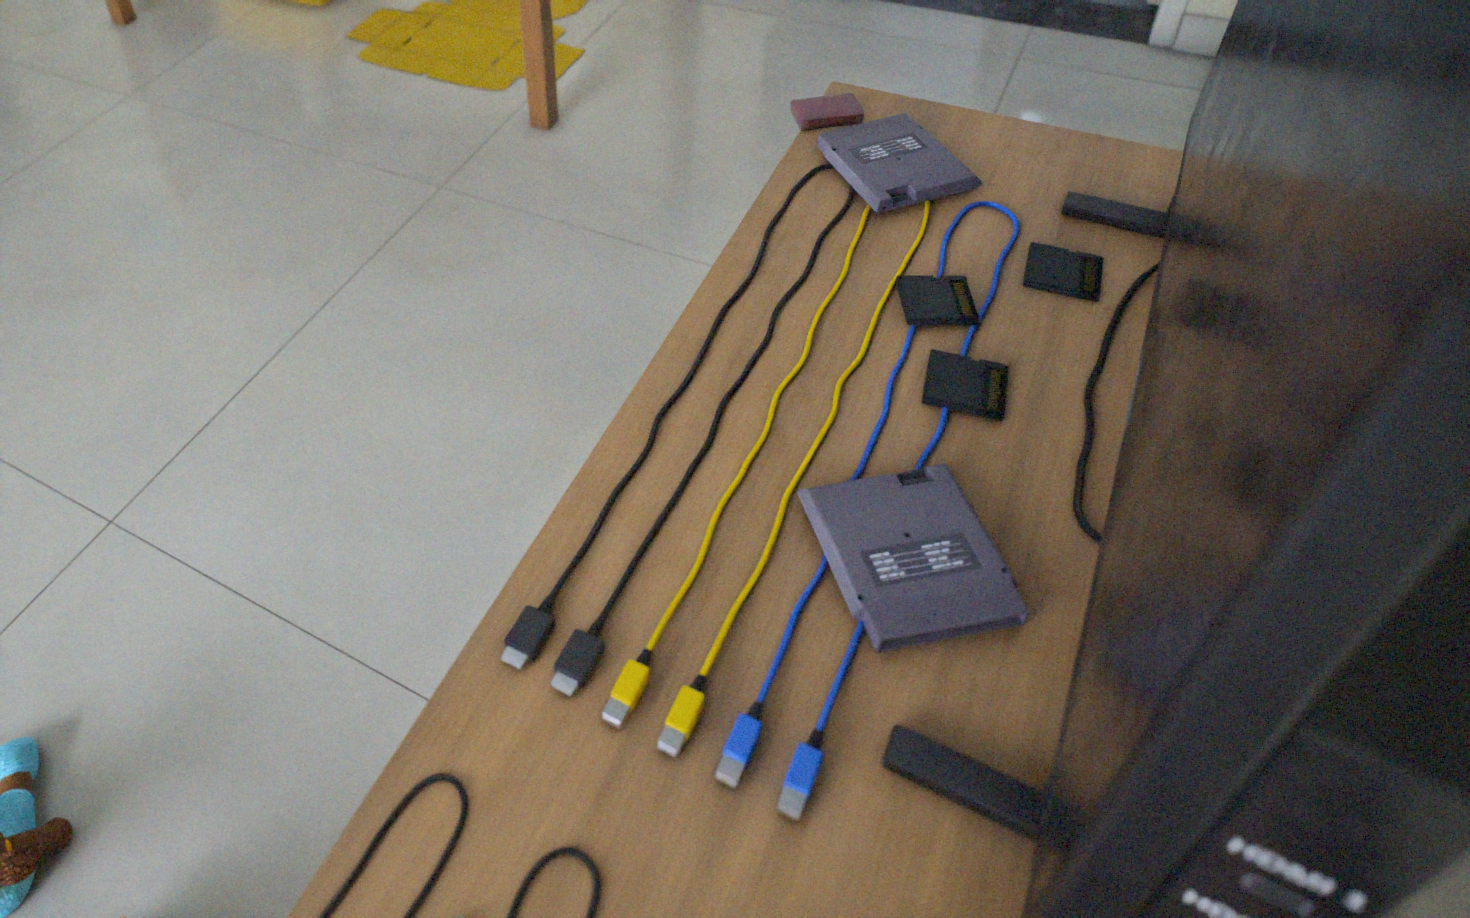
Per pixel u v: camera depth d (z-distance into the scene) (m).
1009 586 0.639
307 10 2.586
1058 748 0.524
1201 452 0.406
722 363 0.824
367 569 1.363
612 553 0.706
